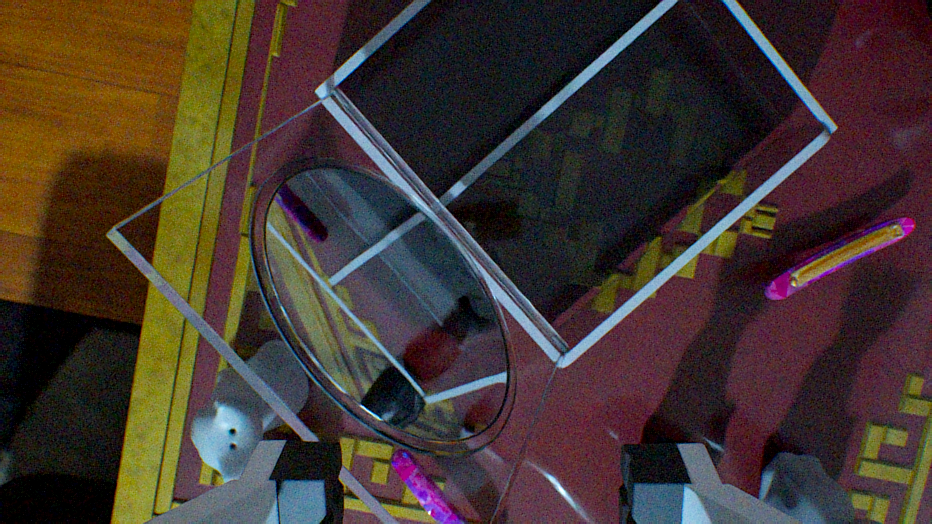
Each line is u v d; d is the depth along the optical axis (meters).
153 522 0.142
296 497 0.158
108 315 1.112
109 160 1.087
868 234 0.508
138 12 1.066
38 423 1.117
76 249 1.099
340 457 0.173
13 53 1.065
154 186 1.094
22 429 1.117
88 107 1.078
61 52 1.068
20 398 1.112
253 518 0.153
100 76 1.073
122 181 1.091
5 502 0.905
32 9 1.060
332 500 0.169
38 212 1.091
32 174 1.085
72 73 1.071
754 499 0.148
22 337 1.102
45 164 1.084
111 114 1.080
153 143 1.087
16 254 1.096
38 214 1.091
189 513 0.145
